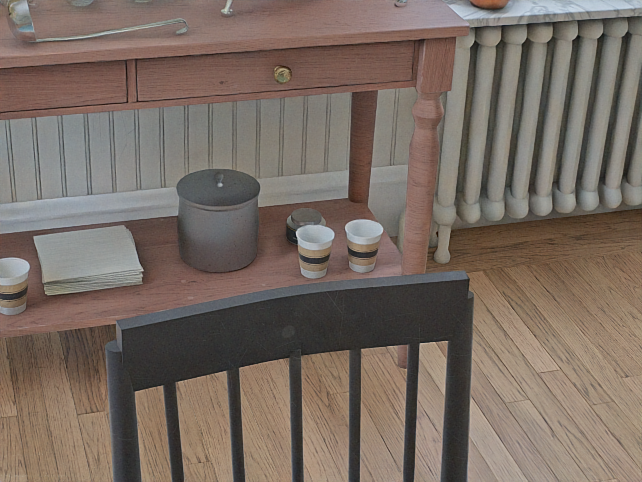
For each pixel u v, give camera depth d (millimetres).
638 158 3162
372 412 2593
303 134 3039
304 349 1333
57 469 2402
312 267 2599
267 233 2774
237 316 1280
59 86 2203
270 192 3071
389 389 2665
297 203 2902
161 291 2549
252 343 1304
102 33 2191
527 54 2990
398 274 2644
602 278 3100
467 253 3180
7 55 2113
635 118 3171
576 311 2963
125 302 2508
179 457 1322
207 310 1263
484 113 2961
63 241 2633
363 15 2357
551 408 2630
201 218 2559
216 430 2521
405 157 3152
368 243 2602
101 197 2957
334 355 2766
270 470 2422
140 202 2987
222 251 2589
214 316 1267
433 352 2791
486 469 2450
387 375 2708
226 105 2942
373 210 3184
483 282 3060
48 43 2168
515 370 2744
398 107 3077
